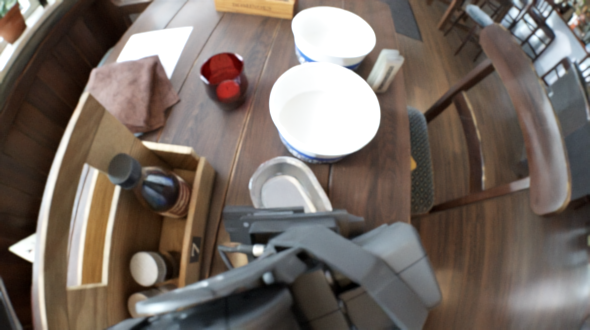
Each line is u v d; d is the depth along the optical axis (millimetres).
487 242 1024
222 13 460
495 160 1246
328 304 91
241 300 79
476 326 814
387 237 107
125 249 188
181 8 473
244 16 457
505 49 373
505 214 1098
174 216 247
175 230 278
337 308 90
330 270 107
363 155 348
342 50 419
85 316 104
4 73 237
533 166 301
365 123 335
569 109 710
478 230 1052
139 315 161
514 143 1333
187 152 241
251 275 64
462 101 564
